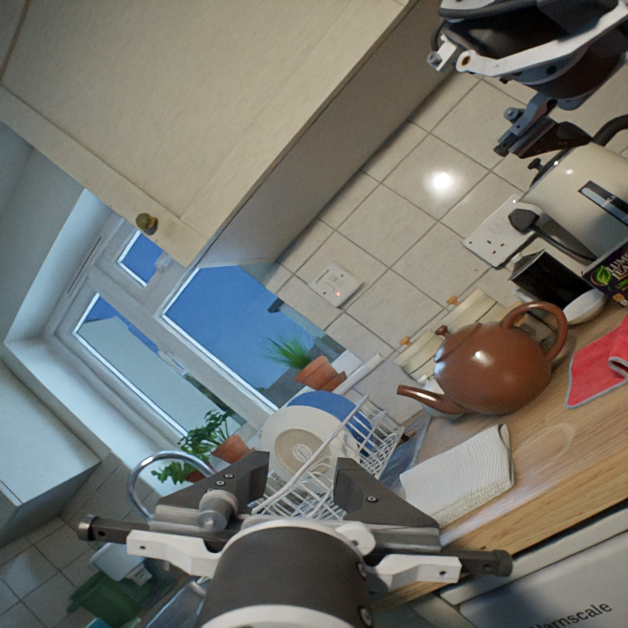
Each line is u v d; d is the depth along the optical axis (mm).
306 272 1004
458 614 400
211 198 685
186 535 176
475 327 533
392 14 523
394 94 712
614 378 381
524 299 773
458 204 849
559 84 258
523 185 796
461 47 226
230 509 180
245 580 127
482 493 376
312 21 569
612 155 546
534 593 352
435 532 181
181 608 1070
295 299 1030
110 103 725
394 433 806
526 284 710
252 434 1389
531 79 254
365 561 173
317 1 560
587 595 335
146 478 1396
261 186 674
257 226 792
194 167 693
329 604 117
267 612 110
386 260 930
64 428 1452
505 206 788
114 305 1483
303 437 770
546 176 575
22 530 1427
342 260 966
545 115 315
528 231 783
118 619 1302
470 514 375
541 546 350
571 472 312
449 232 869
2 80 811
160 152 710
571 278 680
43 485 1238
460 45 220
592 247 603
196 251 718
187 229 715
